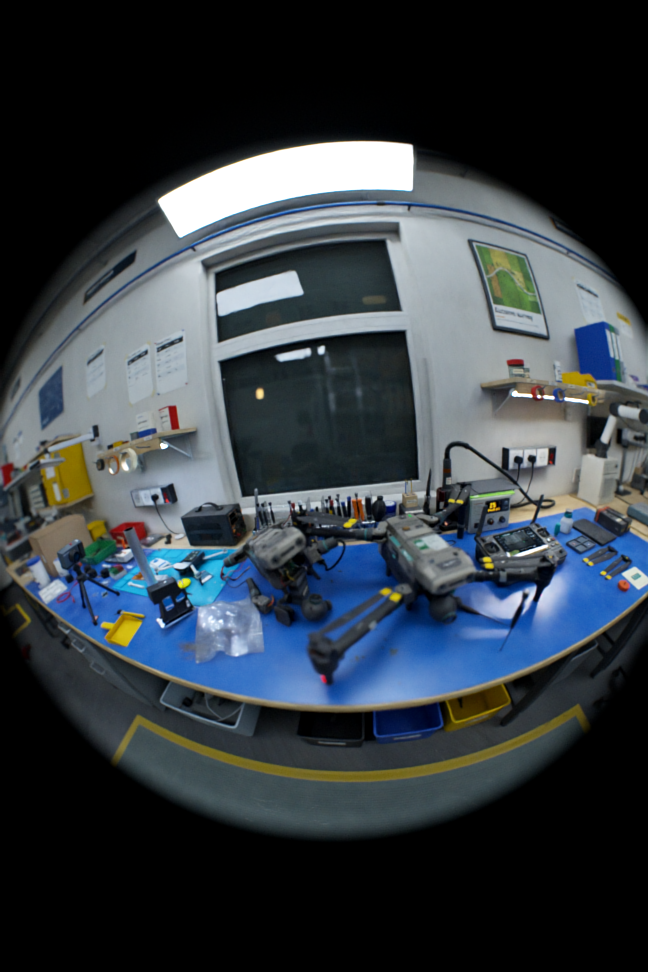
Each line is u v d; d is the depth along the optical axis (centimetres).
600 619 26.8
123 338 83.8
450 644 39.6
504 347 76.9
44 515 131.3
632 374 62.2
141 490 104.5
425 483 106.2
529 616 38.7
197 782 35.9
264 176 39.3
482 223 54.2
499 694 58.1
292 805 33.7
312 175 42.0
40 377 89.2
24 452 113.9
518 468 85.5
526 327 70.9
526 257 56.1
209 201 45.0
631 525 48.4
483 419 88.1
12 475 100.3
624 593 27.6
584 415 79.5
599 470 69.6
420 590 50.4
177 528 115.1
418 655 39.1
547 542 54.8
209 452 100.8
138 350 86.2
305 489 112.8
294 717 76.8
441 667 34.9
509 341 75.6
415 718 69.0
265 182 42.6
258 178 39.7
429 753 50.9
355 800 35.7
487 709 61.4
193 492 107.6
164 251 67.1
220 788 36.2
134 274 70.5
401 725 67.1
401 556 51.3
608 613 26.6
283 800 35.7
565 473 90.4
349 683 35.5
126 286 69.3
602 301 52.0
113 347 85.2
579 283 53.1
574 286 55.3
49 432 104.1
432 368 84.6
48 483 88.4
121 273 69.0
